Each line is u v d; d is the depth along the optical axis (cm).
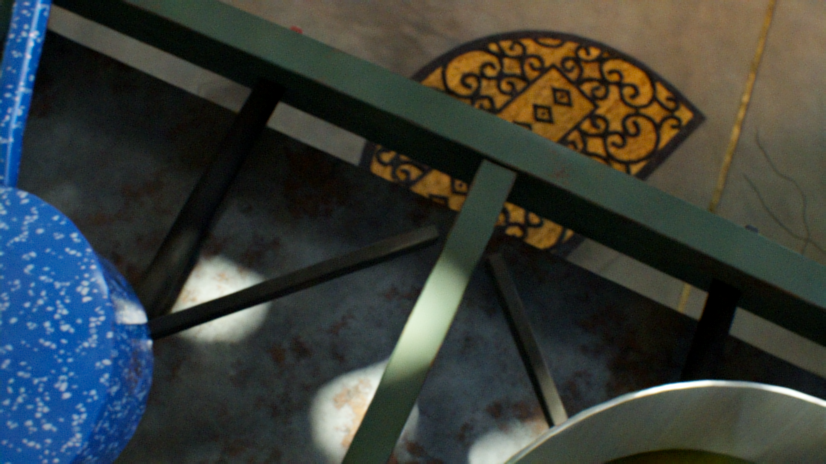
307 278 42.3
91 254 33.4
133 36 64.0
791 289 44.5
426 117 47.8
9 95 34.9
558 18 141.7
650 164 131.3
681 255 47.0
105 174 58.9
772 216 129.2
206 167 55.7
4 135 34.8
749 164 132.5
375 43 138.8
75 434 30.6
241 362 54.3
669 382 54.4
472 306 56.1
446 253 45.2
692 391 32.4
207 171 55.3
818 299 44.4
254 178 59.1
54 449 30.3
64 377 31.0
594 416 32.0
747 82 138.7
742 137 134.3
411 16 141.0
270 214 58.1
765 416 33.6
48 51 62.7
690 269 55.3
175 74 135.9
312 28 139.7
